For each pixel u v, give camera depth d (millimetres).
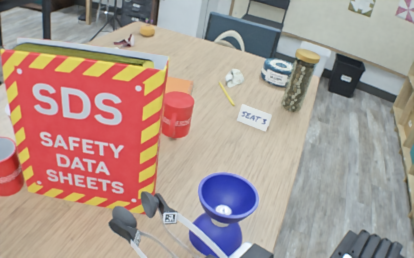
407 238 1654
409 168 2112
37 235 524
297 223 1656
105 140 514
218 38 1591
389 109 3062
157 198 448
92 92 463
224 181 582
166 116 802
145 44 1307
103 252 530
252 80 1193
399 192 1997
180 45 1357
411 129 2273
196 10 3033
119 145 519
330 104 2876
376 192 1962
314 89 1232
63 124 498
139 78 449
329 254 1510
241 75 1172
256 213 670
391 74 3089
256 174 772
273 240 617
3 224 521
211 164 774
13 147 585
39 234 527
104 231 567
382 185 2032
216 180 577
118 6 3896
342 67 2912
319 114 2679
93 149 526
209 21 1727
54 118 492
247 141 875
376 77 3171
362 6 2856
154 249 557
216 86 1104
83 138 513
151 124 494
